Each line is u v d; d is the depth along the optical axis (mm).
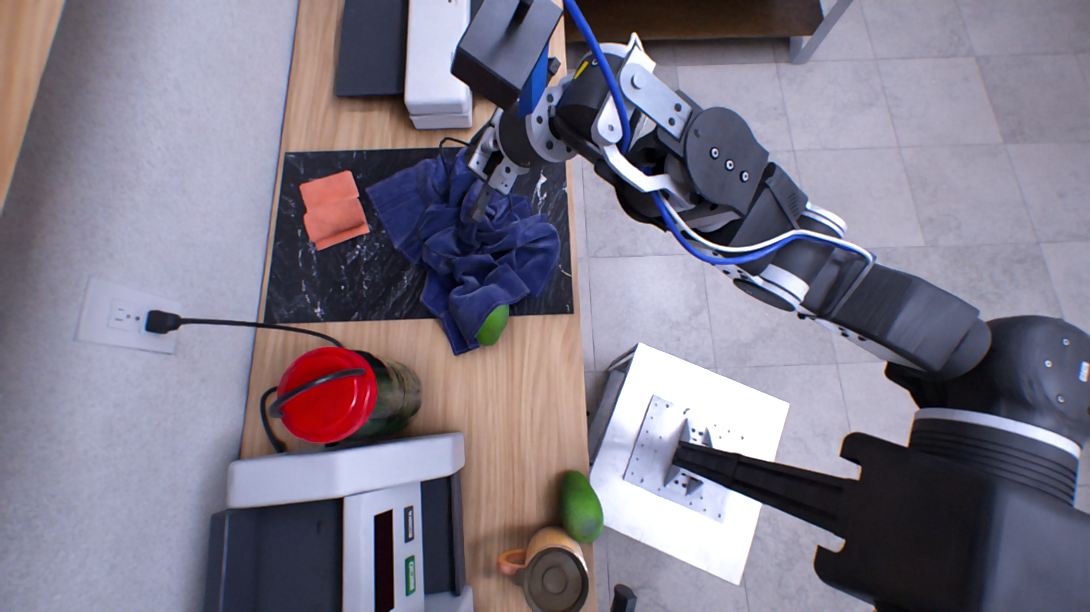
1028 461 314
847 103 1808
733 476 694
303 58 846
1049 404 316
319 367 470
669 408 1036
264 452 665
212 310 637
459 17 770
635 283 1617
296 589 491
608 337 1567
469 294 661
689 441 951
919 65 1854
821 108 1803
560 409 680
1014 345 330
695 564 963
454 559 584
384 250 745
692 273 1626
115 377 489
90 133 471
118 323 489
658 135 265
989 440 327
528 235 716
